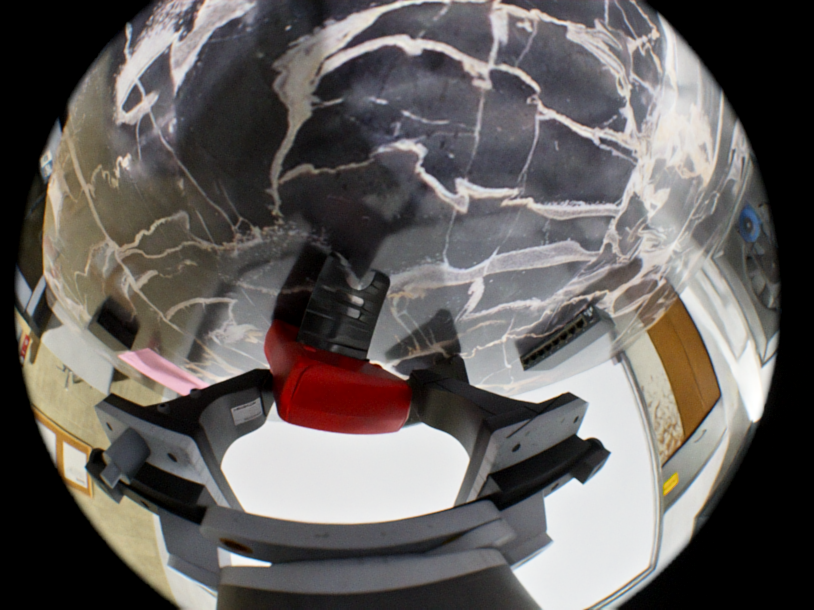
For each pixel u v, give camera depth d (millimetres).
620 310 248
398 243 134
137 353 238
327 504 447
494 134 85
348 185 103
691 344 587
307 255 134
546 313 217
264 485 485
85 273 89
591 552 166
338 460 534
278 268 139
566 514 295
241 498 446
